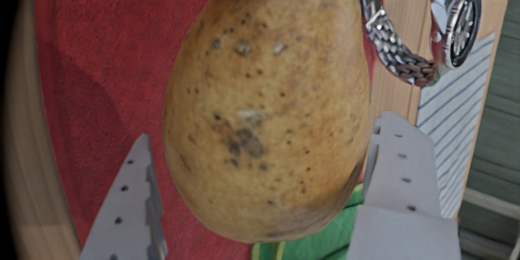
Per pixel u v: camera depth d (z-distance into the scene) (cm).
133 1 9.2
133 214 6.1
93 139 9.0
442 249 6.7
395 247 6.4
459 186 60.1
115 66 9.3
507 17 164.4
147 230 6.0
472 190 180.9
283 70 5.7
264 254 19.6
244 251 18.4
